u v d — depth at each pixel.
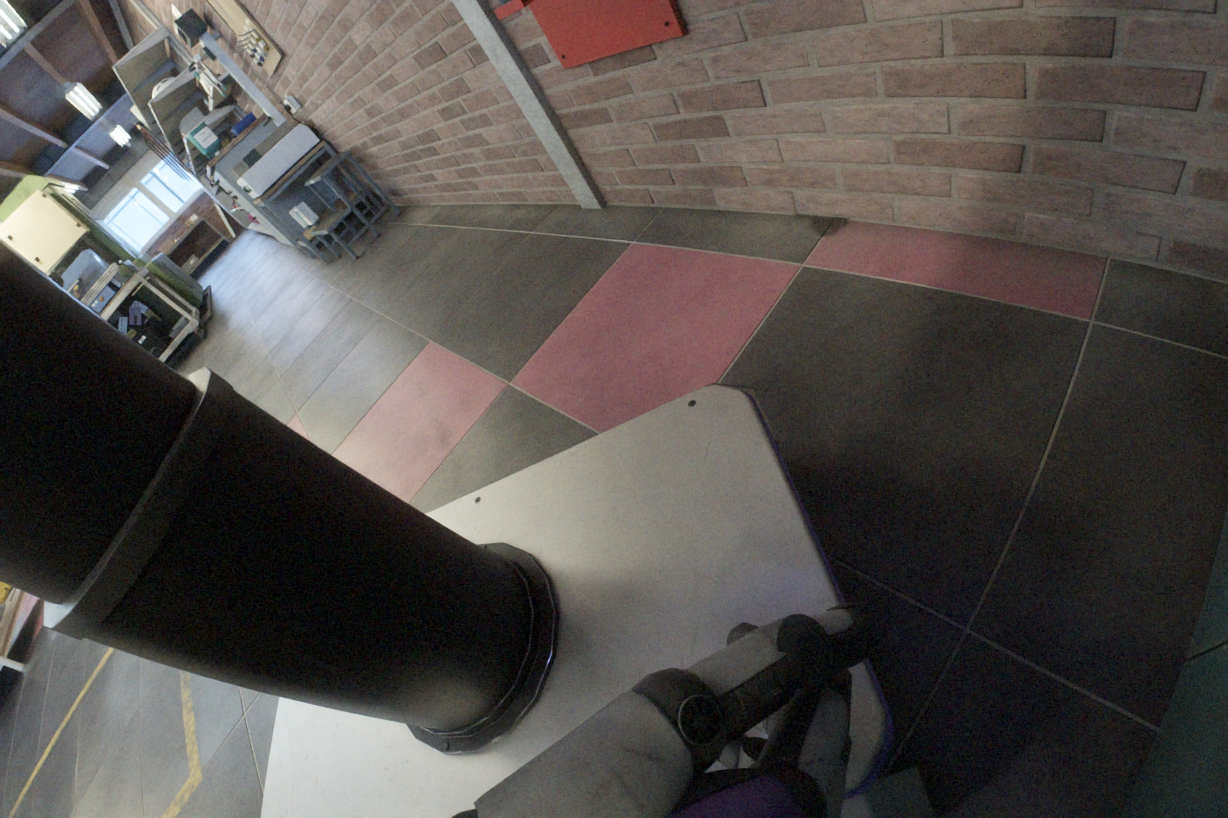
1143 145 0.488
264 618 0.241
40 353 0.166
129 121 6.955
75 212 3.943
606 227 1.399
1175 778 0.230
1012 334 0.657
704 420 0.486
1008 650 0.465
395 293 1.932
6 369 0.152
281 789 0.460
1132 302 0.583
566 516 0.498
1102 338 0.583
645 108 1.055
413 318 1.688
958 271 0.762
